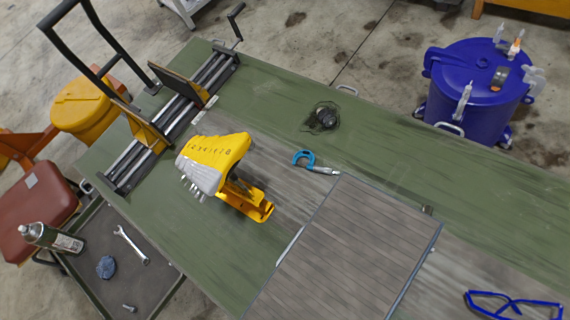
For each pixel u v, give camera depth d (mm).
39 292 1645
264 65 1152
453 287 682
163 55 2274
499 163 772
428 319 668
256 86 1115
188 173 782
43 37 2931
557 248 659
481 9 1602
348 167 880
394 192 813
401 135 879
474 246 706
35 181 1421
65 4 838
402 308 691
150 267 963
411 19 1786
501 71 964
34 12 3247
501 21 1613
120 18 2685
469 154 802
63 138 2166
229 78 1171
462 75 1081
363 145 897
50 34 853
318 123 972
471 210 742
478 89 1045
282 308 633
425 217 636
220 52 1187
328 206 702
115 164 1084
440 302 676
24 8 3371
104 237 1062
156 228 963
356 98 976
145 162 1091
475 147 806
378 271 615
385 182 831
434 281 697
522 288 645
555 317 609
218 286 829
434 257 718
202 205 955
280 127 1006
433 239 621
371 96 1626
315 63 1835
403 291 595
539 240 675
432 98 1191
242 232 879
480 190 756
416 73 1614
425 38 1698
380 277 609
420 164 827
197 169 758
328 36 1904
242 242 866
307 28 1987
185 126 1116
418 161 832
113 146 1180
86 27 2782
